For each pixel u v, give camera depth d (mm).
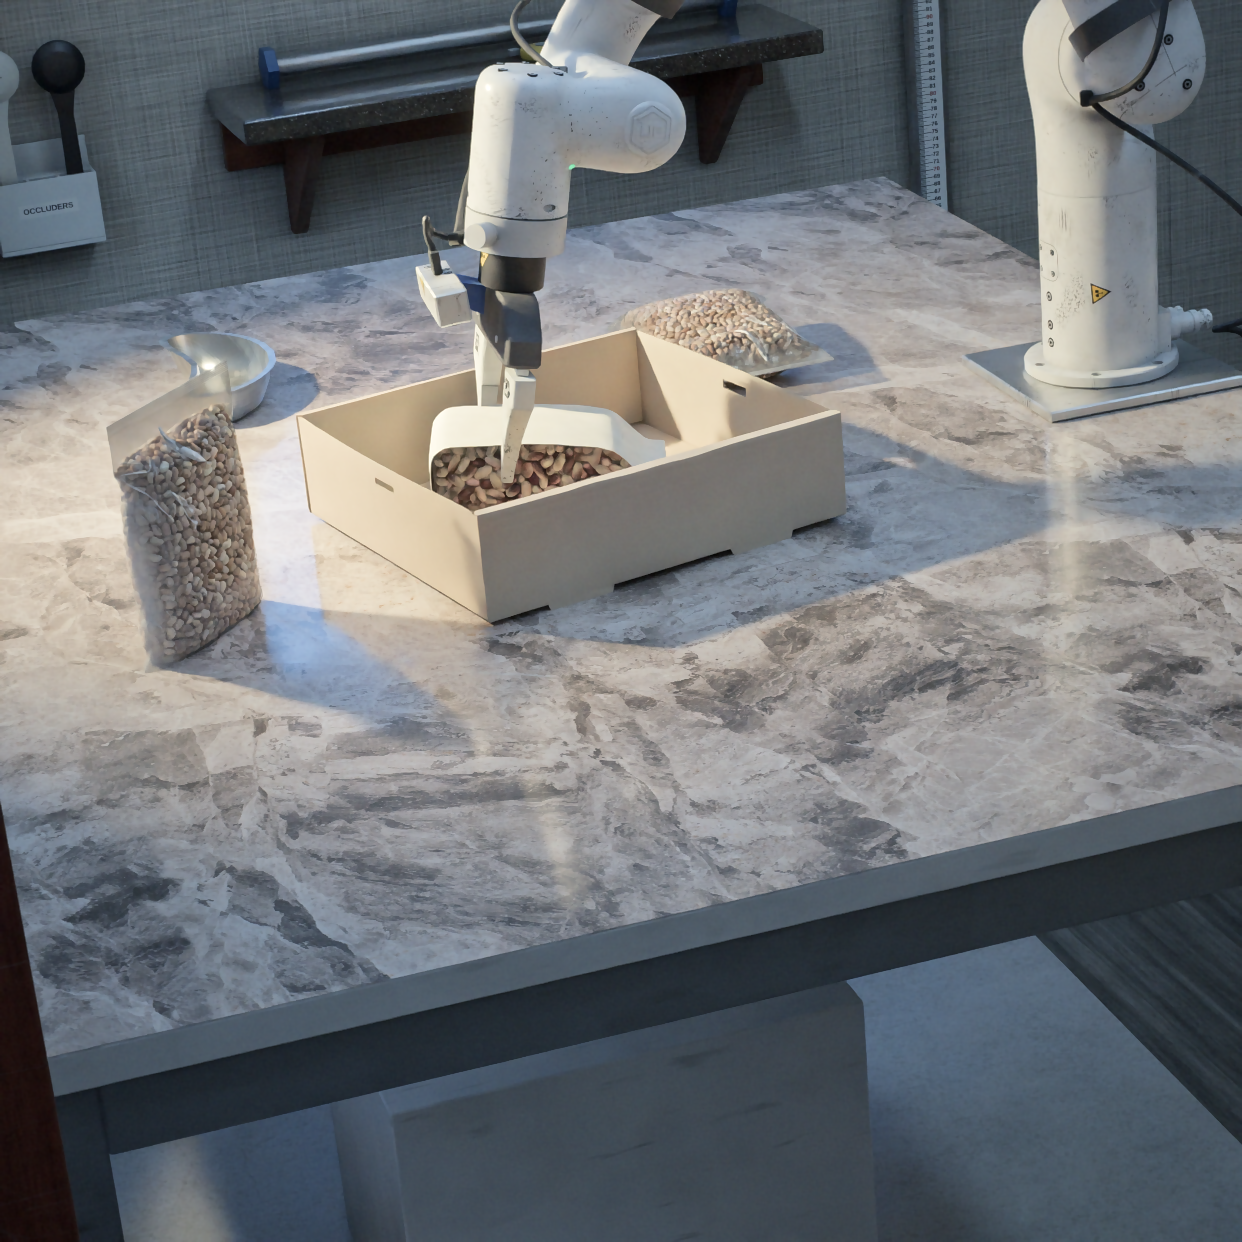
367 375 2686
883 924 1762
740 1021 2359
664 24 3766
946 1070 2791
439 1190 2313
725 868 1751
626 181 3865
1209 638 1995
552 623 2116
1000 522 2222
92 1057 1624
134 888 1792
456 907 1735
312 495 2339
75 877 1813
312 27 3664
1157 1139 2655
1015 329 2647
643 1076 2334
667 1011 1737
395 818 1850
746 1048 2354
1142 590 2080
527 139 2190
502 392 2406
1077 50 2308
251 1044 1651
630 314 2647
